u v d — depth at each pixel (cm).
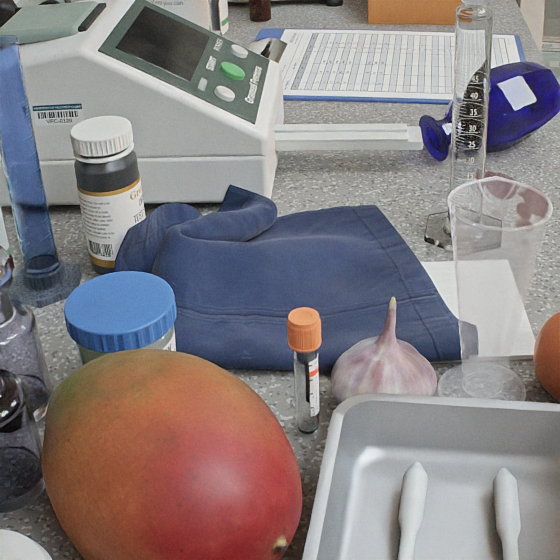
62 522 39.3
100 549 37.1
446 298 60.7
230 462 37.2
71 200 72.9
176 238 59.4
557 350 49.3
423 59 99.4
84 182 61.4
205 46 76.4
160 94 67.3
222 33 110.6
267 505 37.3
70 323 49.3
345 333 57.6
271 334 57.3
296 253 63.1
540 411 46.4
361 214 70.3
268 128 70.3
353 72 96.6
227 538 36.3
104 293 51.5
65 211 74.4
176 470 36.6
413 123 85.7
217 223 63.6
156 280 52.4
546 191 73.4
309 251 64.0
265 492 37.4
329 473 43.5
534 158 78.5
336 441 45.4
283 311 59.6
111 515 36.6
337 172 77.7
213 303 59.1
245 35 110.3
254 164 70.0
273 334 57.4
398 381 49.1
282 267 61.6
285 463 39.4
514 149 80.2
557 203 71.6
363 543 44.0
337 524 44.3
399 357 49.8
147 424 37.9
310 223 70.1
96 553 37.4
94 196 61.6
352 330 57.9
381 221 69.3
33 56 66.8
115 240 63.5
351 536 44.4
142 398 39.1
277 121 79.0
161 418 38.1
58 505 39.2
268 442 39.2
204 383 40.3
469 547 43.3
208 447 37.3
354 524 45.1
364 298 61.1
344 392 50.1
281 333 57.7
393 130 76.7
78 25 70.2
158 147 69.7
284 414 52.5
